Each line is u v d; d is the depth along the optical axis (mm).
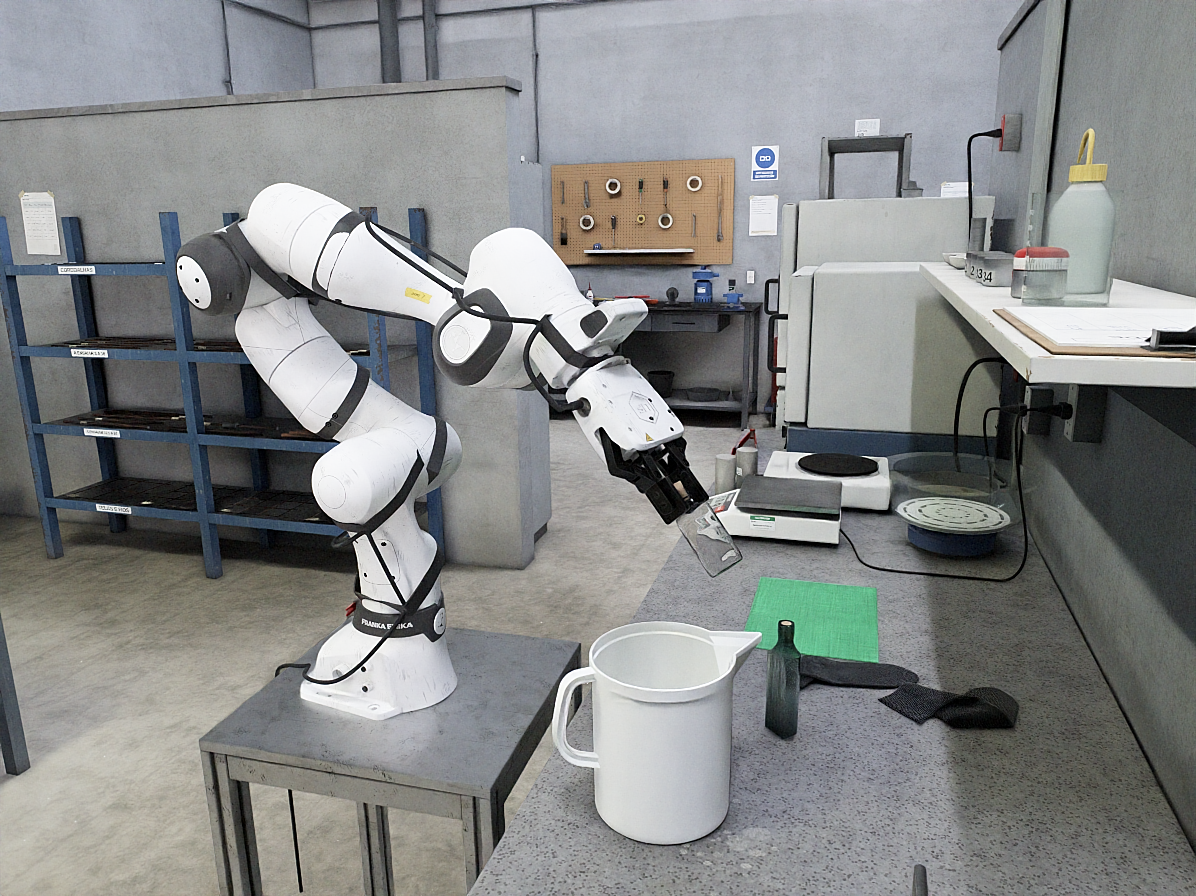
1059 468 1730
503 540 3967
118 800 2412
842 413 2218
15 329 3942
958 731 1121
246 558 4179
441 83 3537
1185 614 1046
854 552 1732
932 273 1638
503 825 1092
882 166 6455
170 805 2387
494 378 964
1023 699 1193
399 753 1115
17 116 4200
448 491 3992
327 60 7557
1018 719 1146
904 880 870
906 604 1494
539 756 2578
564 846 926
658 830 920
